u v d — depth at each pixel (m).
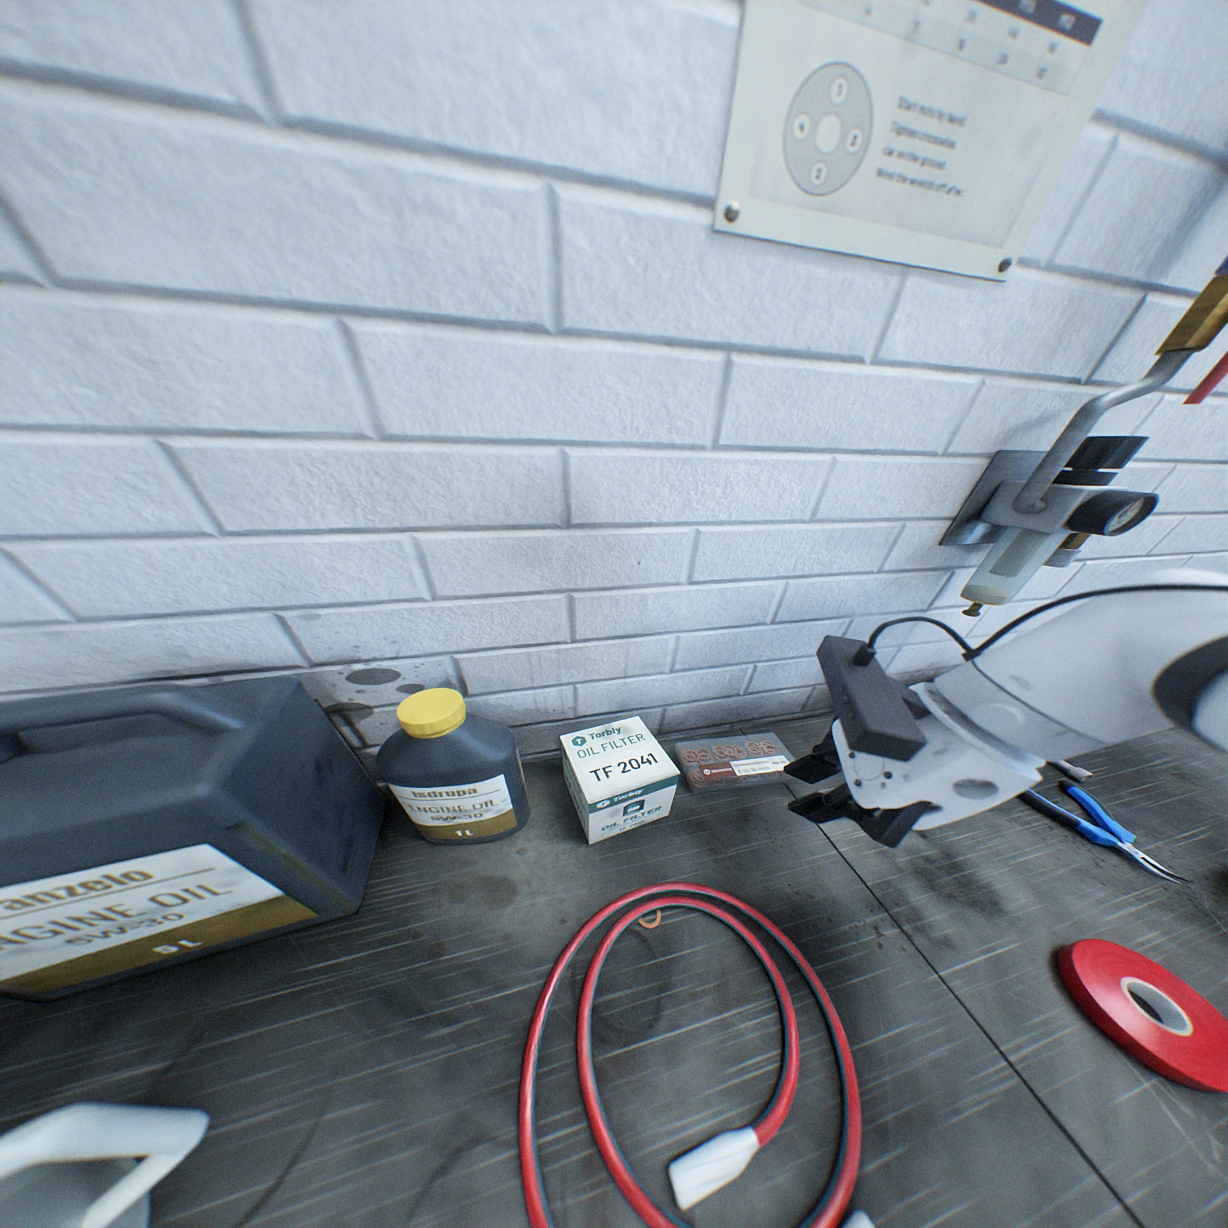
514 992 0.264
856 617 0.444
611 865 0.346
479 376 0.220
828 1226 0.183
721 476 0.294
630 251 0.202
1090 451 0.305
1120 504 0.293
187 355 0.188
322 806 0.277
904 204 0.215
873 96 0.186
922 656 0.535
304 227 0.172
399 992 0.262
